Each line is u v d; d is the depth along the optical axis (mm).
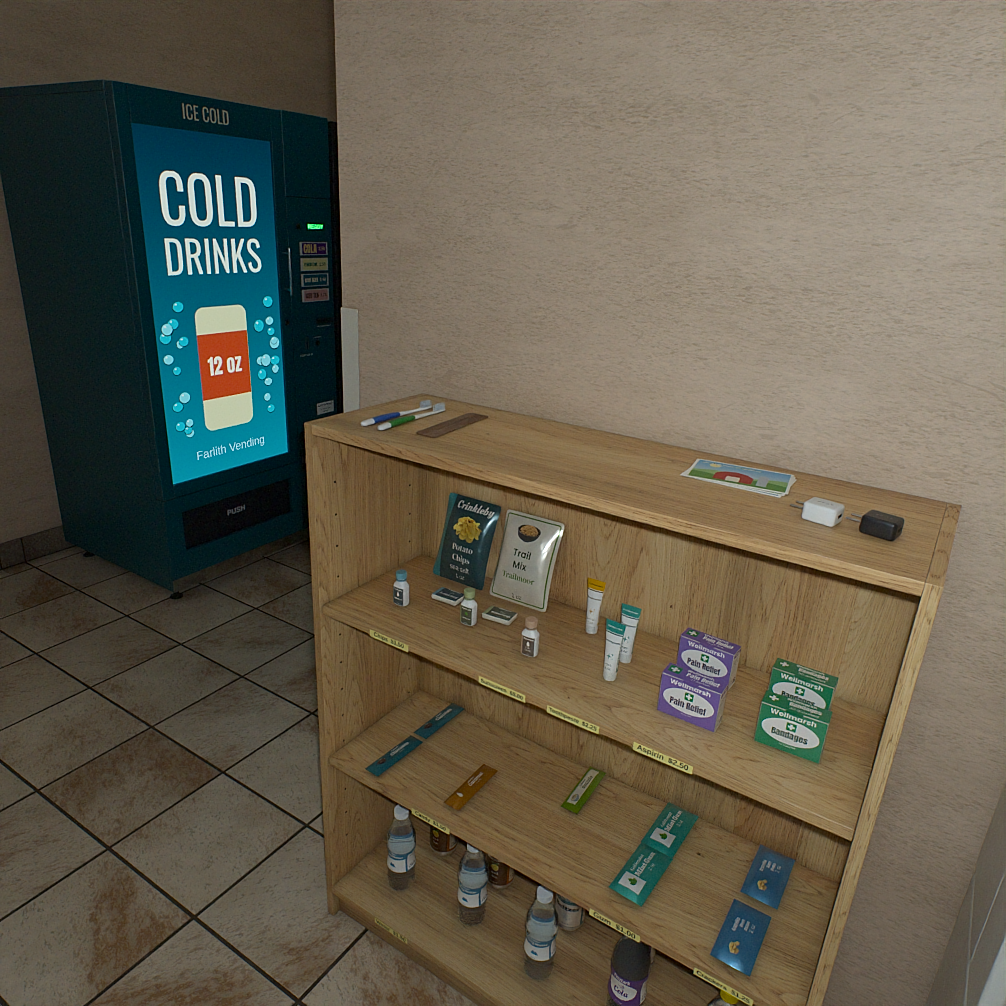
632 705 1168
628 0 1116
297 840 1890
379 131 1423
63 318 2794
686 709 1129
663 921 1215
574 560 1427
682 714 1135
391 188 1444
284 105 3784
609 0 1131
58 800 1975
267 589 3111
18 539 3182
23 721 2262
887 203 1009
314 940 1635
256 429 3066
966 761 1153
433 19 1298
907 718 1185
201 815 1951
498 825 1389
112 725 2265
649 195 1179
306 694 2457
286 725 2306
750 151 1083
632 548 1350
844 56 989
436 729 1625
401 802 1446
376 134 1429
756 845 1375
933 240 992
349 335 1606
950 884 1221
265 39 3609
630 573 1367
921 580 818
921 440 1065
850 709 1186
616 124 1177
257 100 3650
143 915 1672
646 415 1285
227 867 1803
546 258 1306
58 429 3047
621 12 1126
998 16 895
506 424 1344
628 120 1165
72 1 2884
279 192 2876
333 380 3350
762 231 1103
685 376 1228
